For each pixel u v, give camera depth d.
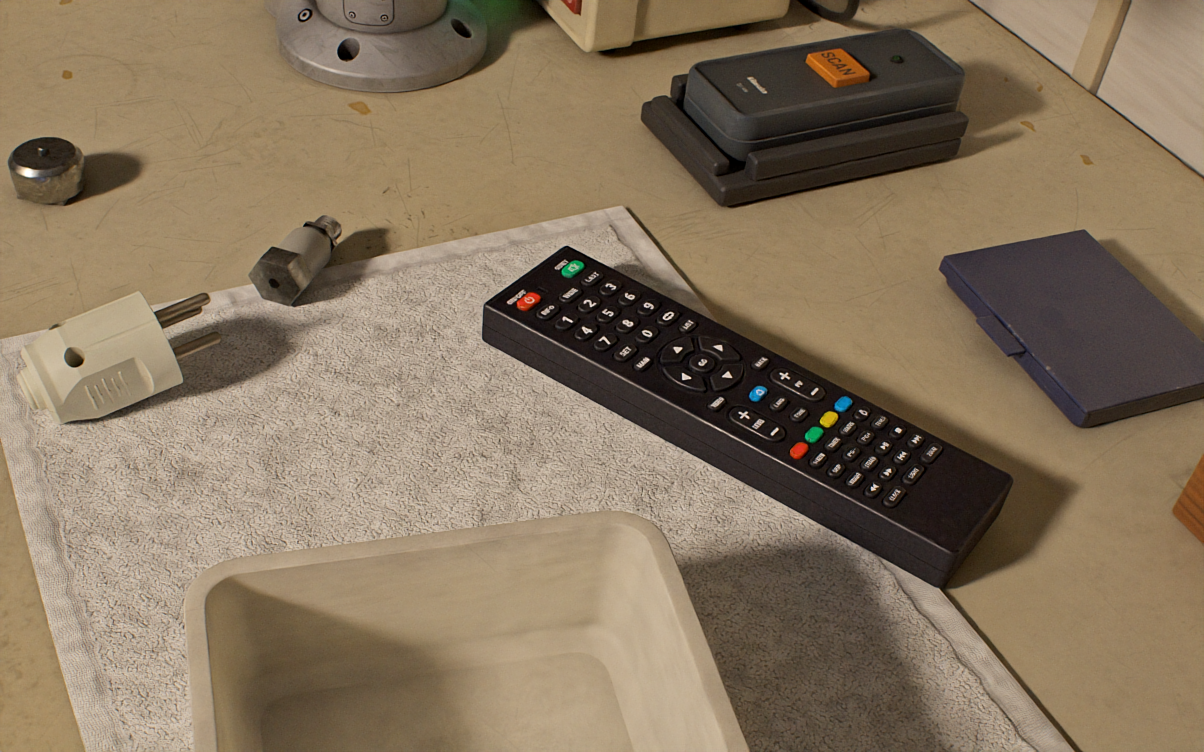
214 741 0.359
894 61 0.689
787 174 0.654
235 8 0.749
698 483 0.518
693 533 0.500
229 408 0.524
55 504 0.483
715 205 0.653
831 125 0.663
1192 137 0.724
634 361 0.532
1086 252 0.629
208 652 0.379
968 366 0.585
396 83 0.696
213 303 0.567
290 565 0.404
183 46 0.716
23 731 0.419
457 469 0.512
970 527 0.484
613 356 0.536
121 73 0.692
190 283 0.579
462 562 0.421
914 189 0.678
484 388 0.545
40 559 0.465
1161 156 0.723
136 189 0.623
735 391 0.525
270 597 0.410
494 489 0.507
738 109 0.644
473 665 0.444
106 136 0.651
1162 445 0.560
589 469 0.518
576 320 0.545
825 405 0.524
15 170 0.597
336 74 0.693
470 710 0.432
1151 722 0.460
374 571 0.414
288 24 0.713
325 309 0.570
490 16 0.766
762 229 0.643
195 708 0.365
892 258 0.635
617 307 0.555
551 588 0.439
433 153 0.664
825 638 0.470
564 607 0.446
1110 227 0.670
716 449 0.516
